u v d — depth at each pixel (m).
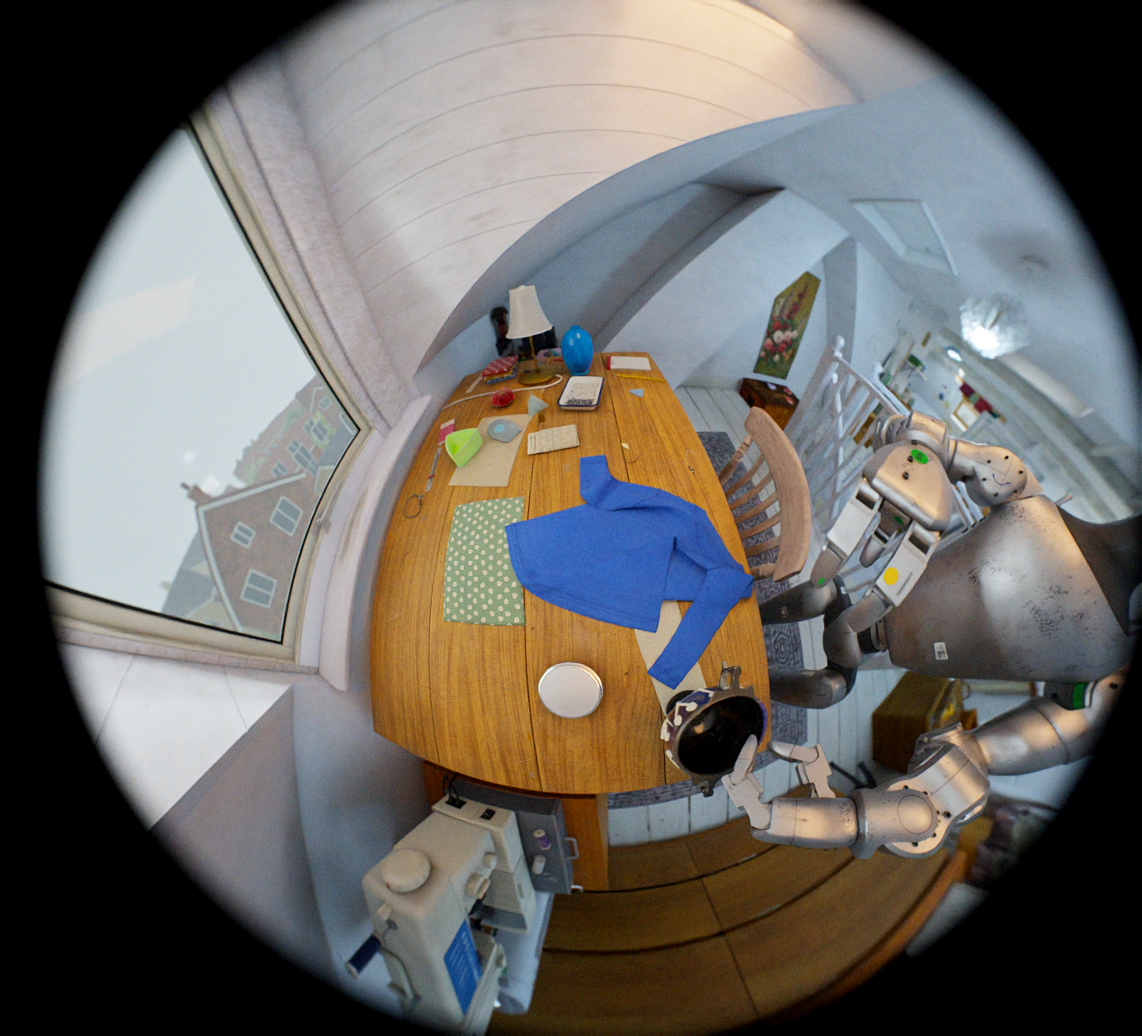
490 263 0.308
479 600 0.331
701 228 0.702
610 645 0.294
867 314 0.564
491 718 0.217
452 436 0.507
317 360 0.183
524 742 0.197
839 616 0.240
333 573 0.254
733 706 0.168
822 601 0.294
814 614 0.305
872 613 0.066
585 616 0.320
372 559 0.367
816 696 0.198
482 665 0.270
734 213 0.483
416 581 0.342
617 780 0.157
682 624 0.301
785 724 0.483
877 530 0.111
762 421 0.465
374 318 0.302
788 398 1.569
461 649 0.281
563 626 0.311
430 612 0.313
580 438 0.522
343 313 0.190
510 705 0.235
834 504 0.956
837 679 0.182
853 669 0.166
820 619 0.770
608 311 1.356
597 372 0.700
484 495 0.447
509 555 0.376
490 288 0.523
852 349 0.917
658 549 0.359
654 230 0.775
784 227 0.370
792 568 0.273
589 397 0.608
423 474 0.493
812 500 1.126
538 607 0.328
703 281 0.859
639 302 1.111
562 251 0.916
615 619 0.313
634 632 0.303
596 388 0.634
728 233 0.541
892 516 0.068
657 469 0.465
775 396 1.608
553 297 1.222
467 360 0.878
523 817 0.125
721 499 0.420
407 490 0.467
